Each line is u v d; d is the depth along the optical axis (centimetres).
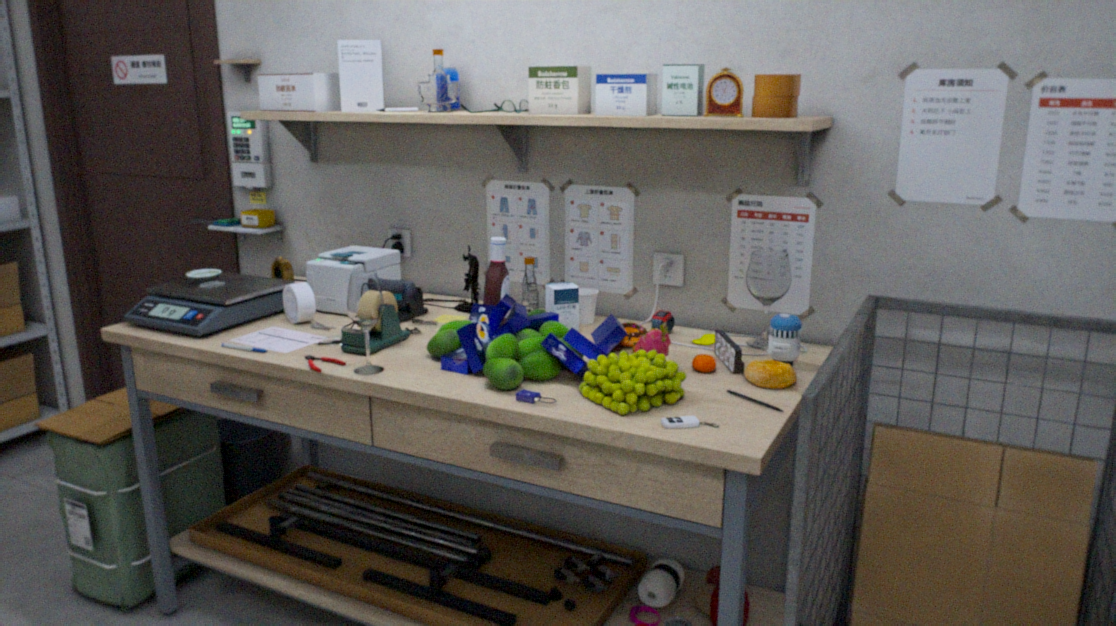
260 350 206.0
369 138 264.6
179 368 220.7
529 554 242.8
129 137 326.4
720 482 155.8
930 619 198.3
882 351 207.1
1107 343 184.2
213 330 219.7
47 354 374.8
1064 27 174.7
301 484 285.7
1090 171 178.4
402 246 266.7
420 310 239.0
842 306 209.1
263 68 278.2
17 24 332.5
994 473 191.3
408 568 235.8
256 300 231.7
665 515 163.4
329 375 191.4
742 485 153.7
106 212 343.8
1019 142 183.4
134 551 249.7
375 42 240.4
